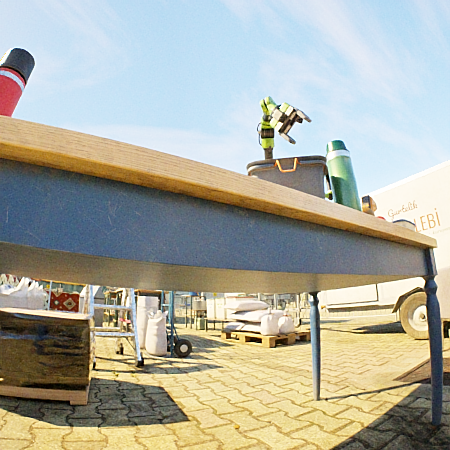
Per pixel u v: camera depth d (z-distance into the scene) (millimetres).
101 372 1706
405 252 773
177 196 396
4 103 367
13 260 392
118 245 329
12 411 801
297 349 2849
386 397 1062
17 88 393
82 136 303
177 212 388
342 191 646
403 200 2930
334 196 669
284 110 813
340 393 1252
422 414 788
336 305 3557
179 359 2423
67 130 294
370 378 1426
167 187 380
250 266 427
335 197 664
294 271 475
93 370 1734
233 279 561
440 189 2510
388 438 679
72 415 913
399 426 743
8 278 3148
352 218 562
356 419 892
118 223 338
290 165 637
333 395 1235
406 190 2908
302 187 621
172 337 2552
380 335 3099
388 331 3335
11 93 380
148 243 352
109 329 2434
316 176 618
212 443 805
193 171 376
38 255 326
